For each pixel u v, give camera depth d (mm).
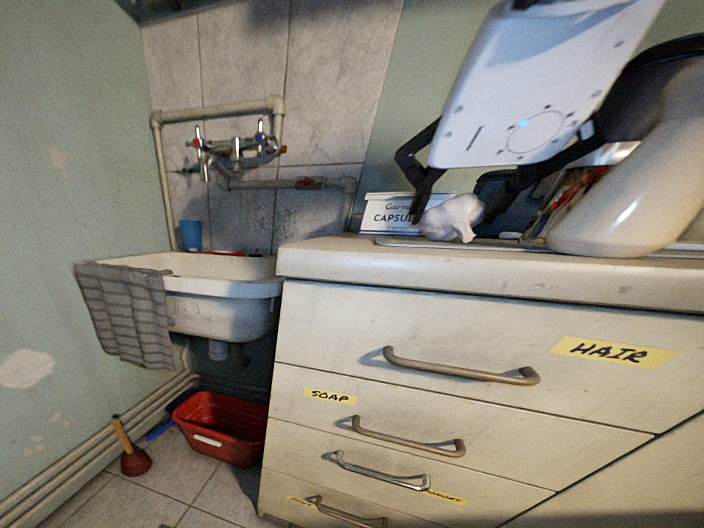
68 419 764
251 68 588
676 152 173
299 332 343
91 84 564
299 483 570
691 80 160
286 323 342
